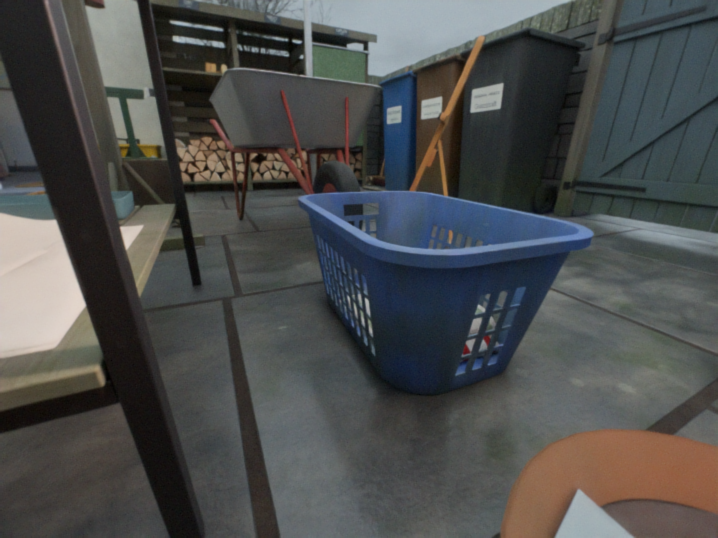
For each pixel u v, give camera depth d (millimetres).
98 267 190
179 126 3142
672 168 1555
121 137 2996
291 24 2697
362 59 3101
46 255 397
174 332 677
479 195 2078
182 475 269
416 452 414
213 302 814
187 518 286
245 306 797
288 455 407
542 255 404
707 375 567
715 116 1387
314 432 441
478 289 416
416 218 906
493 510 347
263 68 3288
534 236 574
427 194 873
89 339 237
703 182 1455
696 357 618
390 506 349
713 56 1363
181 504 277
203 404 486
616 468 287
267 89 1066
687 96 1459
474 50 1044
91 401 217
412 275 388
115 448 411
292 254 1206
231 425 450
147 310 772
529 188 2038
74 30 924
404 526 331
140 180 1136
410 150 2747
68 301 287
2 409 189
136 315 211
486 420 466
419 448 420
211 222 1721
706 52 1380
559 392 523
